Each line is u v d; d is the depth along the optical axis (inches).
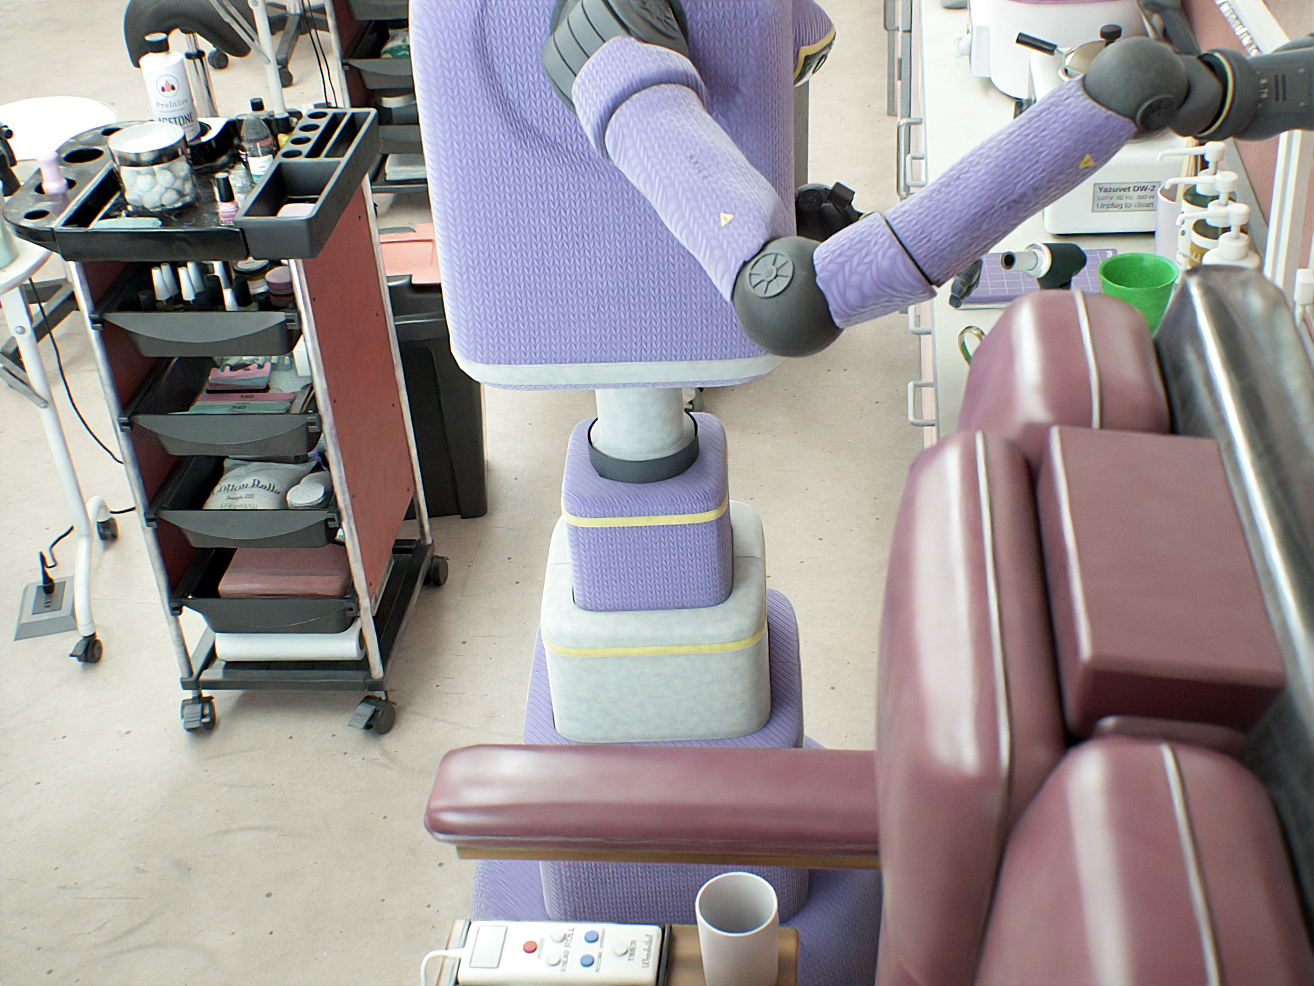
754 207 54.32
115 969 98.47
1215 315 37.23
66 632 123.75
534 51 63.16
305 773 110.17
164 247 95.77
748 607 81.33
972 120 102.37
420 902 100.73
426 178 175.93
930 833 29.11
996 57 103.29
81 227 98.51
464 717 113.43
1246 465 32.82
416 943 98.29
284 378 111.17
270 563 112.76
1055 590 31.77
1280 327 36.77
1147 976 23.82
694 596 81.26
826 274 52.34
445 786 53.97
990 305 83.78
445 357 123.69
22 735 115.11
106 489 138.53
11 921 102.00
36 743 114.37
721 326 68.42
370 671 111.74
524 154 64.75
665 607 81.62
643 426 78.47
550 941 64.75
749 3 62.15
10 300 113.71
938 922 29.80
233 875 103.53
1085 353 37.07
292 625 110.49
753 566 83.90
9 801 110.13
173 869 104.29
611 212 65.90
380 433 112.08
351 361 106.11
